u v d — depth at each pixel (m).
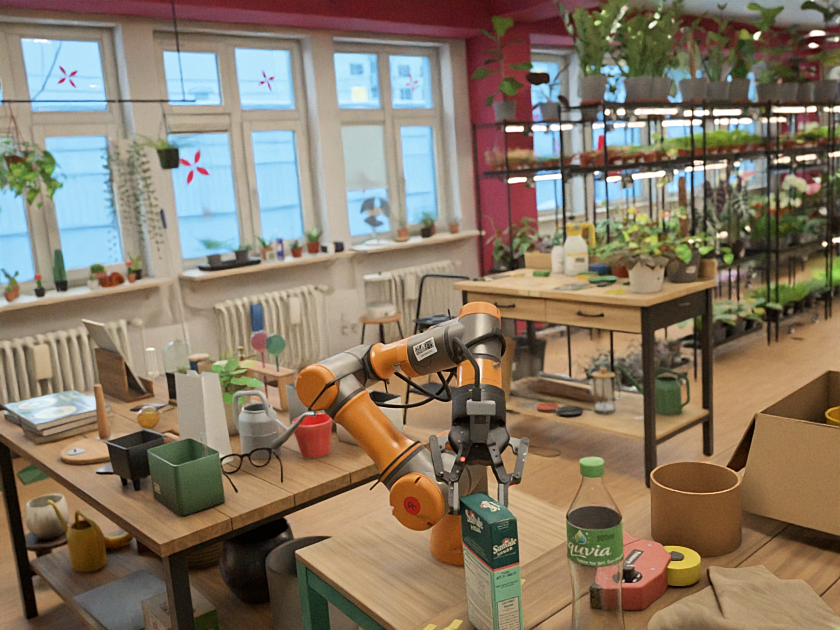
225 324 5.356
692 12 8.284
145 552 2.923
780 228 5.999
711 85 5.456
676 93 7.018
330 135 6.006
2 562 3.377
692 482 1.312
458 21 6.236
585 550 0.945
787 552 1.197
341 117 6.229
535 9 6.217
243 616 2.445
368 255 6.177
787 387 4.974
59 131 4.835
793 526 1.276
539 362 4.936
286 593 2.204
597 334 6.827
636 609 1.072
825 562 1.161
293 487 1.957
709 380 3.886
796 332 6.376
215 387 2.132
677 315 3.657
